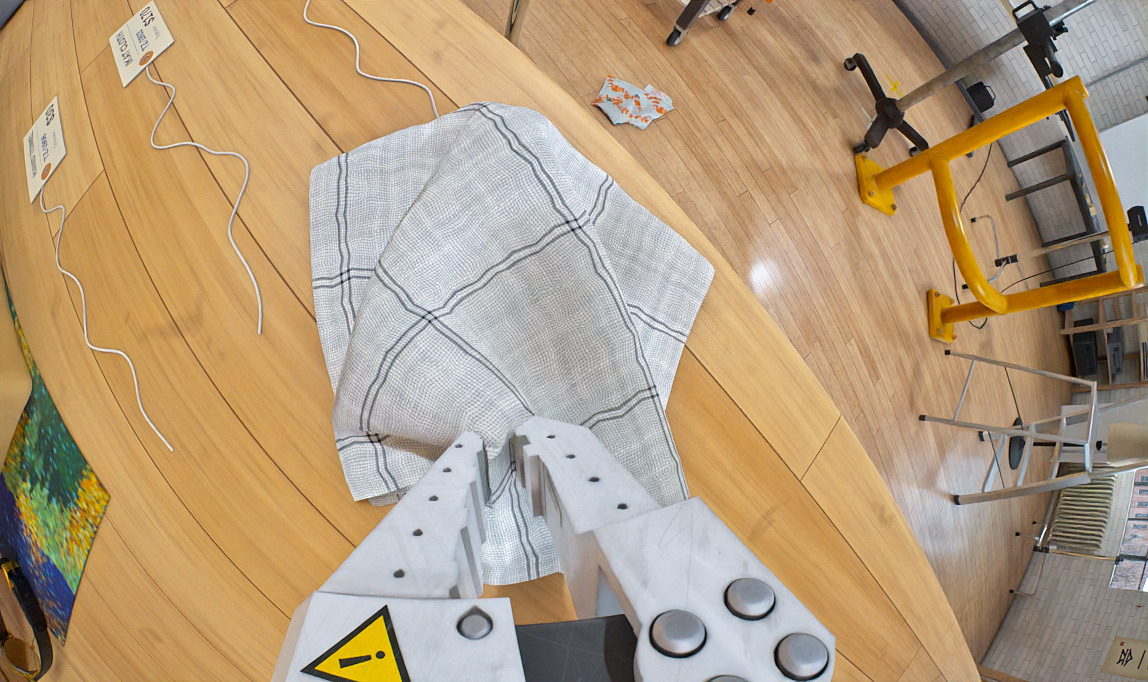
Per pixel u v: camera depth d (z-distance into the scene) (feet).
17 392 0.210
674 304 0.478
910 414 4.688
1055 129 5.626
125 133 0.325
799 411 0.524
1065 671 2.834
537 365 0.404
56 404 0.263
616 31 4.147
